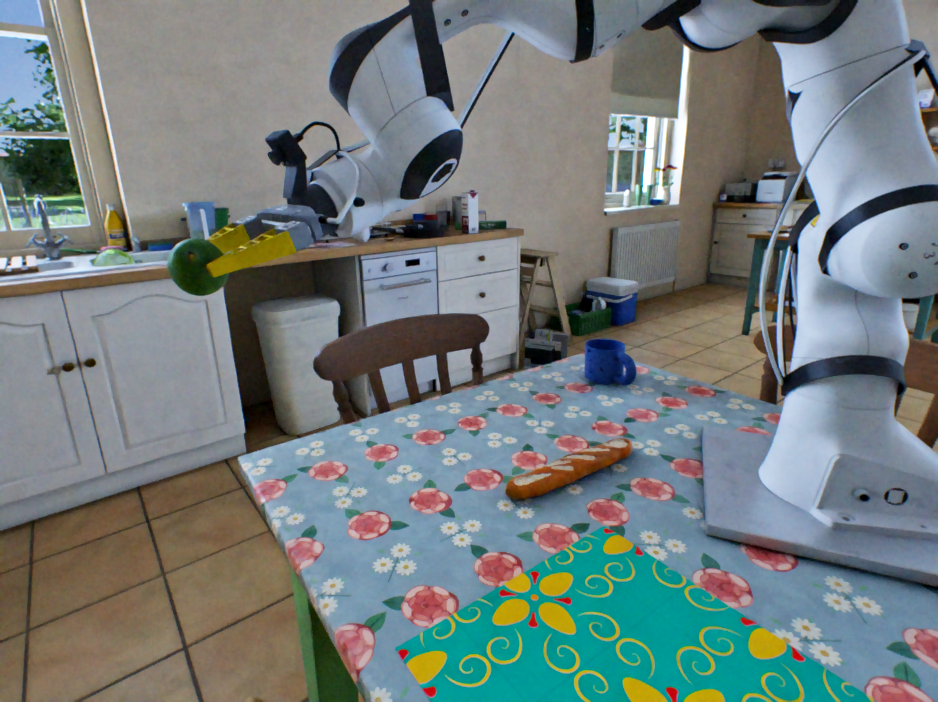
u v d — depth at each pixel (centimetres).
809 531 60.8
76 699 124.6
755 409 96.3
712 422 91.8
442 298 281.5
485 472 78.1
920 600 52.9
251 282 274.0
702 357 343.7
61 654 136.8
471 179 347.8
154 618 147.4
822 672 45.5
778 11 51.1
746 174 572.8
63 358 183.4
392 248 253.3
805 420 64.2
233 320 272.6
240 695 124.4
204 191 251.1
